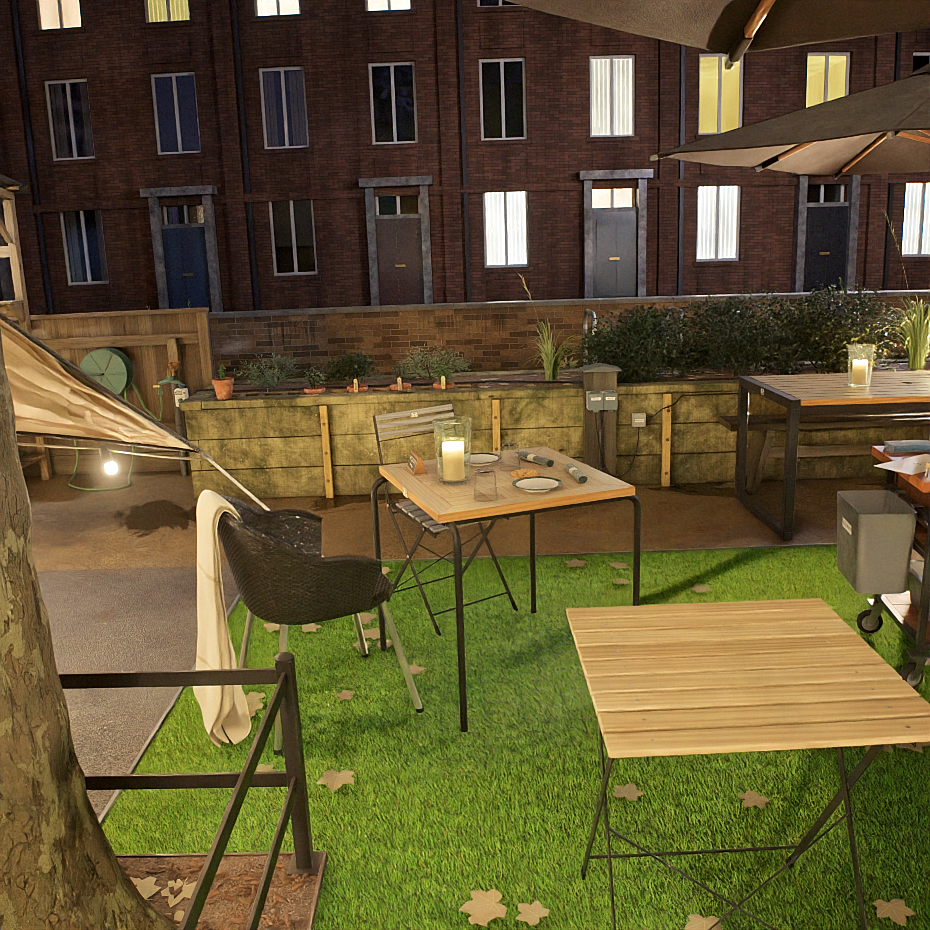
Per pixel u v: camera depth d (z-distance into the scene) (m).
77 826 1.605
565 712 2.958
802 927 1.949
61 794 1.557
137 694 3.149
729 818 2.365
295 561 2.609
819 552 4.357
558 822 2.385
